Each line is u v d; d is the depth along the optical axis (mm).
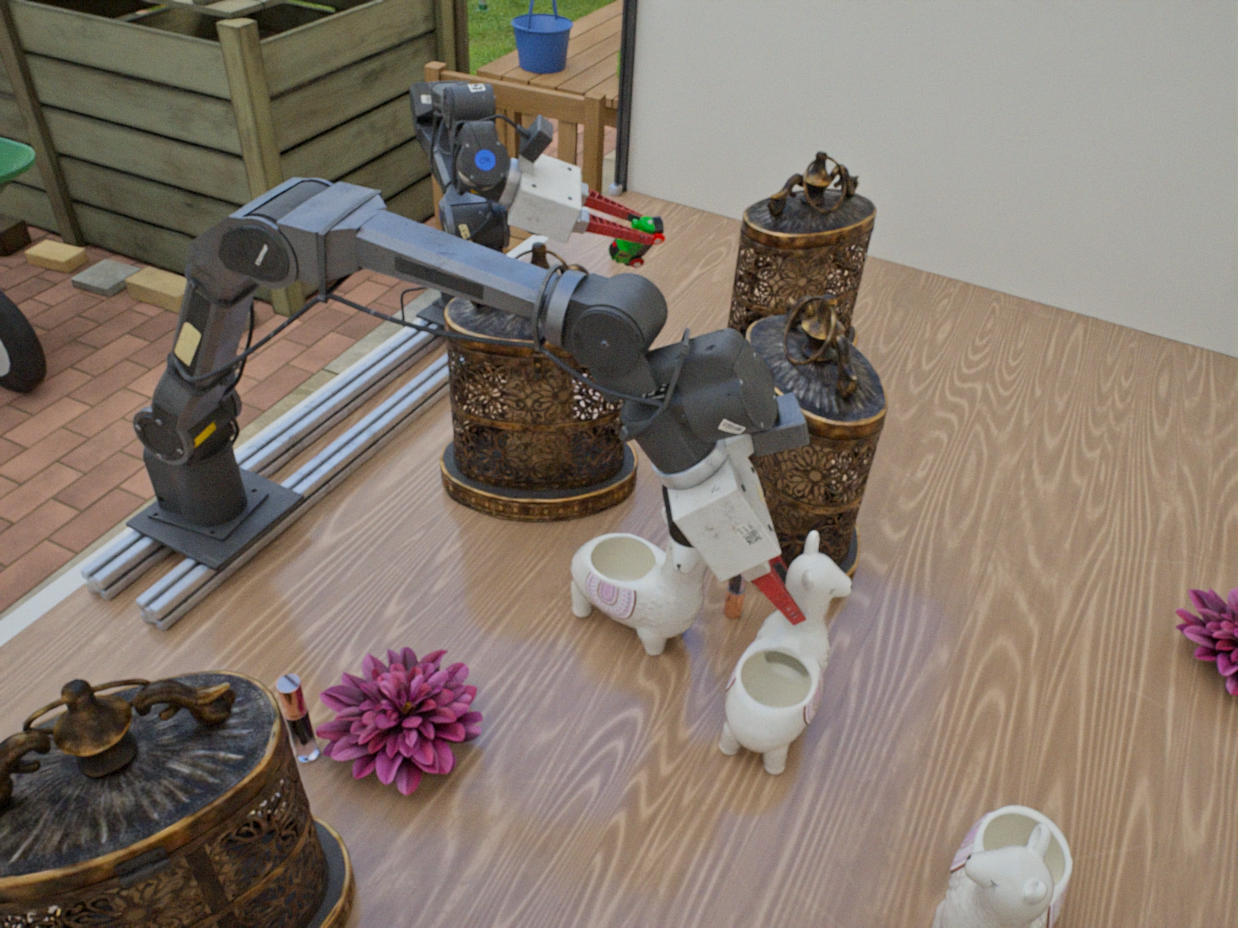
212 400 900
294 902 662
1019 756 873
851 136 1532
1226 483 1203
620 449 1083
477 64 4930
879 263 1610
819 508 935
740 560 746
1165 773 867
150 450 917
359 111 2977
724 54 1553
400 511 1076
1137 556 1089
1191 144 1317
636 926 734
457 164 1153
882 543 1082
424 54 3185
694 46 1569
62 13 2670
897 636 976
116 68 2702
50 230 3269
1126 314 1486
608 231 1240
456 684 849
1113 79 1318
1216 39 1238
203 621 938
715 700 902
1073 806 835
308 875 668
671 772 840
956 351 1408
